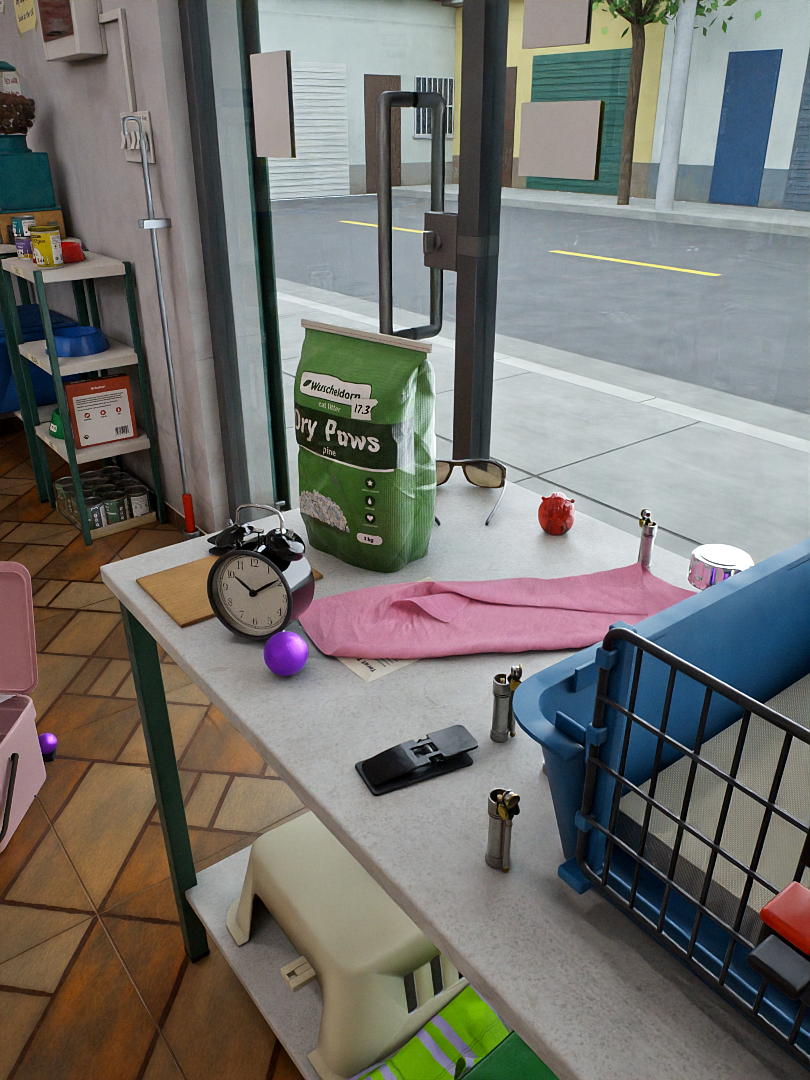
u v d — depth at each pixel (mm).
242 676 803
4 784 1492
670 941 490
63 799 1618
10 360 2684
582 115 1135
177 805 1161
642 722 457
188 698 1908
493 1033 1013
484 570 992
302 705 762
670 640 637
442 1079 971
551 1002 501
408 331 1563
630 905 510
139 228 2292
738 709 722
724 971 458
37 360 2458
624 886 536
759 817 592
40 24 2269
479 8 1198
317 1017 1052
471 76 1247
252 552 813
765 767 639
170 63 1923
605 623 882
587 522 1111
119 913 1381
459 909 562
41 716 1848
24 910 1385
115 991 1254
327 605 919
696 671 418
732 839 574
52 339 2317
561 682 570
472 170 1301
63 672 1998
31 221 2432
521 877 586
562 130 1169
